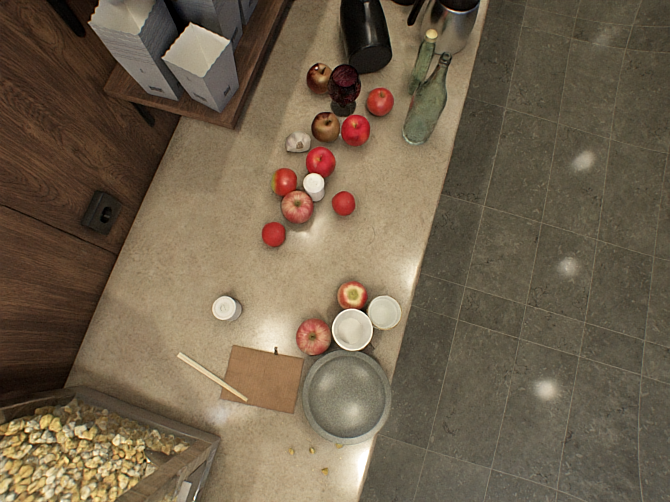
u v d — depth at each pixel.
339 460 0.893
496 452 1.729
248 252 1.013
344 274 0.998
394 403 1.784
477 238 1.971
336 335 0.892
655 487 1.701
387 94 1.050
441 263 1.941
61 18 0.648
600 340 1.845
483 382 1.804
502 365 1.822
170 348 0.955
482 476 1.705
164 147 1.075
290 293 0.987
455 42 1.101
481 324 1.868
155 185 1.059
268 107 1.116
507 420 1.762
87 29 0.700
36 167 0.681
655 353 1.829
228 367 0.941
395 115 1.108
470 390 1.796
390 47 1.052
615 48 2.247
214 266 1.004
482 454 1.728
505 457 1.723
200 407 0.922
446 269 1.933
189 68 0.727
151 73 0.688
